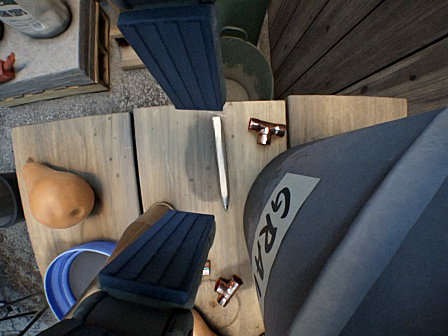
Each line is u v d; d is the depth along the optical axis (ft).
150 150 0.654
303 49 1.889
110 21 2.900
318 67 1.651
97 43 2.590
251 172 0.684
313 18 1.599
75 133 0.631
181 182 0.674
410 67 0.786
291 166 0.416
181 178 0.672
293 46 2.114
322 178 0.258
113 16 2.891
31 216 0.654
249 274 0.731
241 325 0.761
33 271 3.325
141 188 0.669
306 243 0.205
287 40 2.263
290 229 0.257
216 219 0.697
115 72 3.019
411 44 0.755
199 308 0.739
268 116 0.664
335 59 1.387
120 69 3.019
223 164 0.637
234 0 1.797
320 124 0.677
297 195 0.290
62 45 2.175
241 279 0.717
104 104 3.069
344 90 1.332
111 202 0.667
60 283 0.653
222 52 2.412
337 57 1.359
